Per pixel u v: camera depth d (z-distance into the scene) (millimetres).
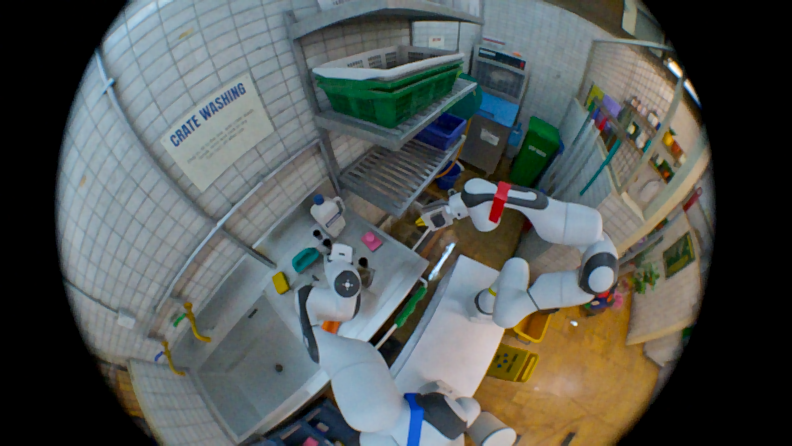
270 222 751
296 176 761
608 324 817
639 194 881
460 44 1215
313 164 808
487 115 1597
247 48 319
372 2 215
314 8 372
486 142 1825
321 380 535
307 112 640
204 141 369
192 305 448
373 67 671
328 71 462
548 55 1054
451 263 1636
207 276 537
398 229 1830
